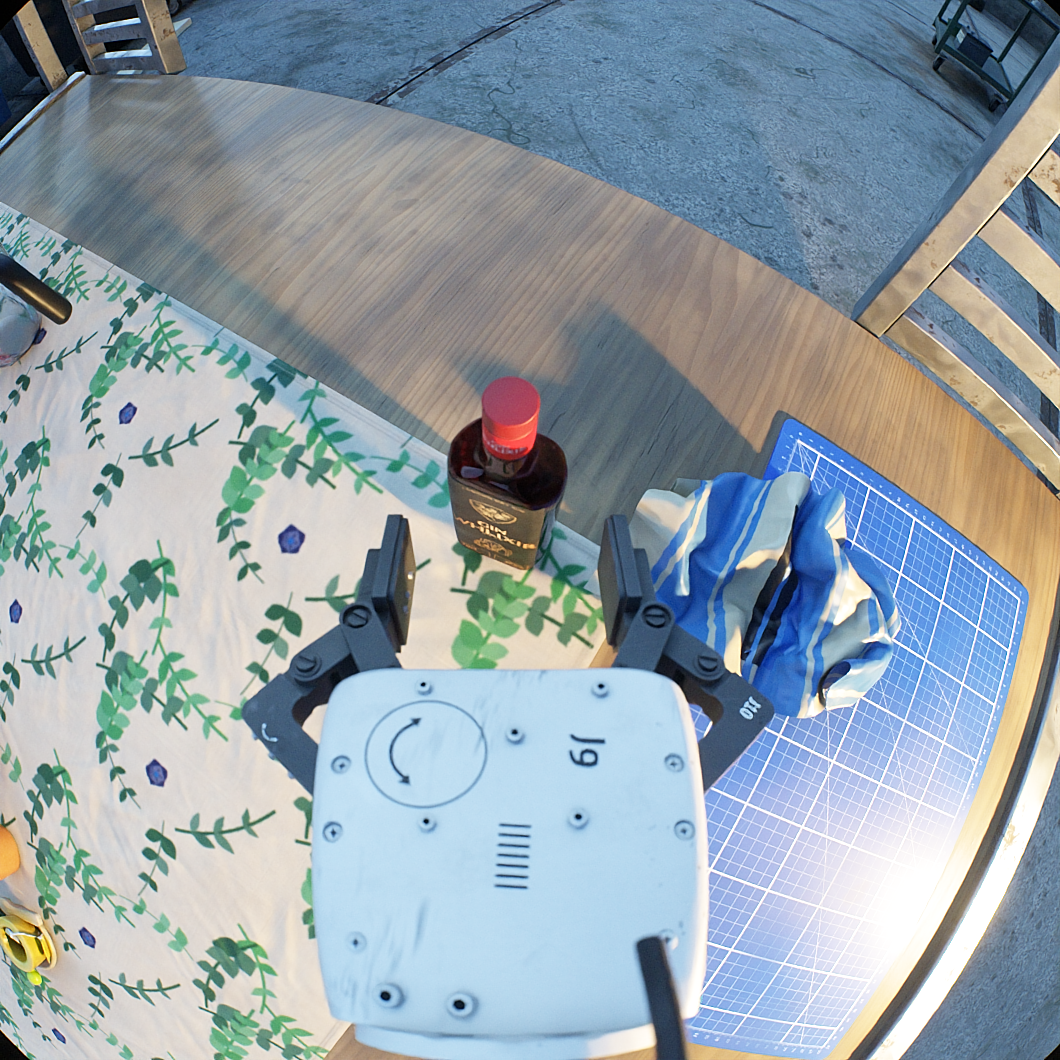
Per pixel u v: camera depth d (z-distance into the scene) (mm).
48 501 347
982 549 388
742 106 1274
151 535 347
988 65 1556
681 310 420
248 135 461
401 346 396
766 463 391
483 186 444
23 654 313
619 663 162
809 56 1460
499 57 1265
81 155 462
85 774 297
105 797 295
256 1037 255
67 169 455
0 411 363
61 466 355
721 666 168
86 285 402
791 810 326
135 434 366
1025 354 337
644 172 1142
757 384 407
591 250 430
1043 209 1413
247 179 440
